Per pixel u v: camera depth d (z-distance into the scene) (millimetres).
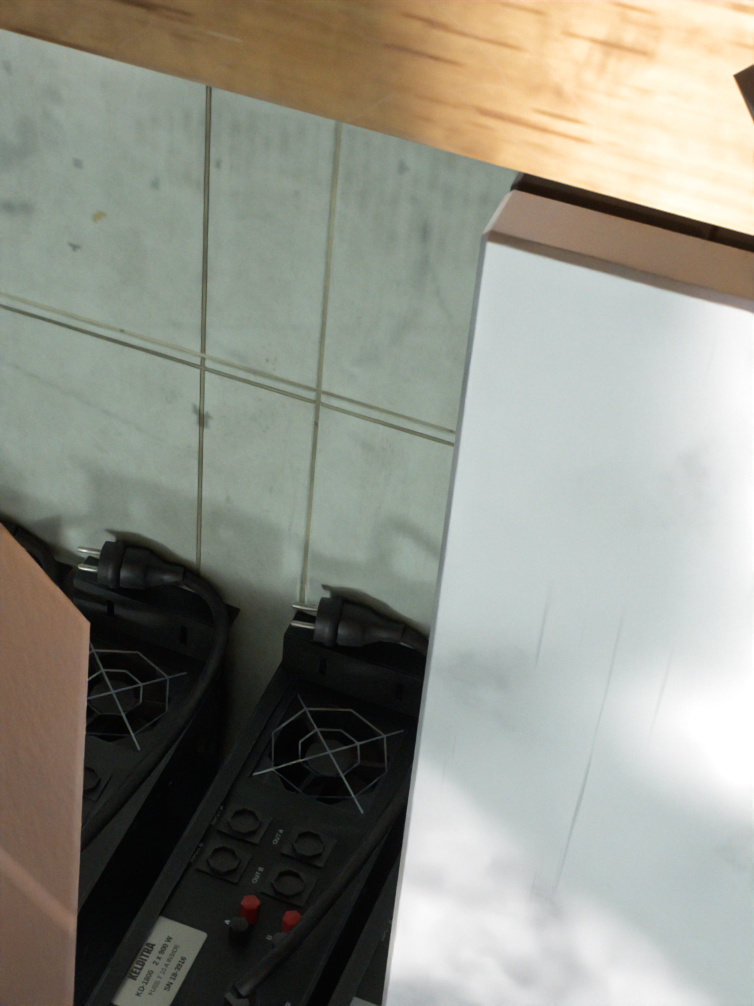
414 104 183
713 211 179
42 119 1317
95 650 1590
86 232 1370
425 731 435
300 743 1514
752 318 331
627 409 354
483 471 377
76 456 1528
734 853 424
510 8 173
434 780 446
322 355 1365
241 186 1292
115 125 1297
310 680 1558
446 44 177
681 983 461
